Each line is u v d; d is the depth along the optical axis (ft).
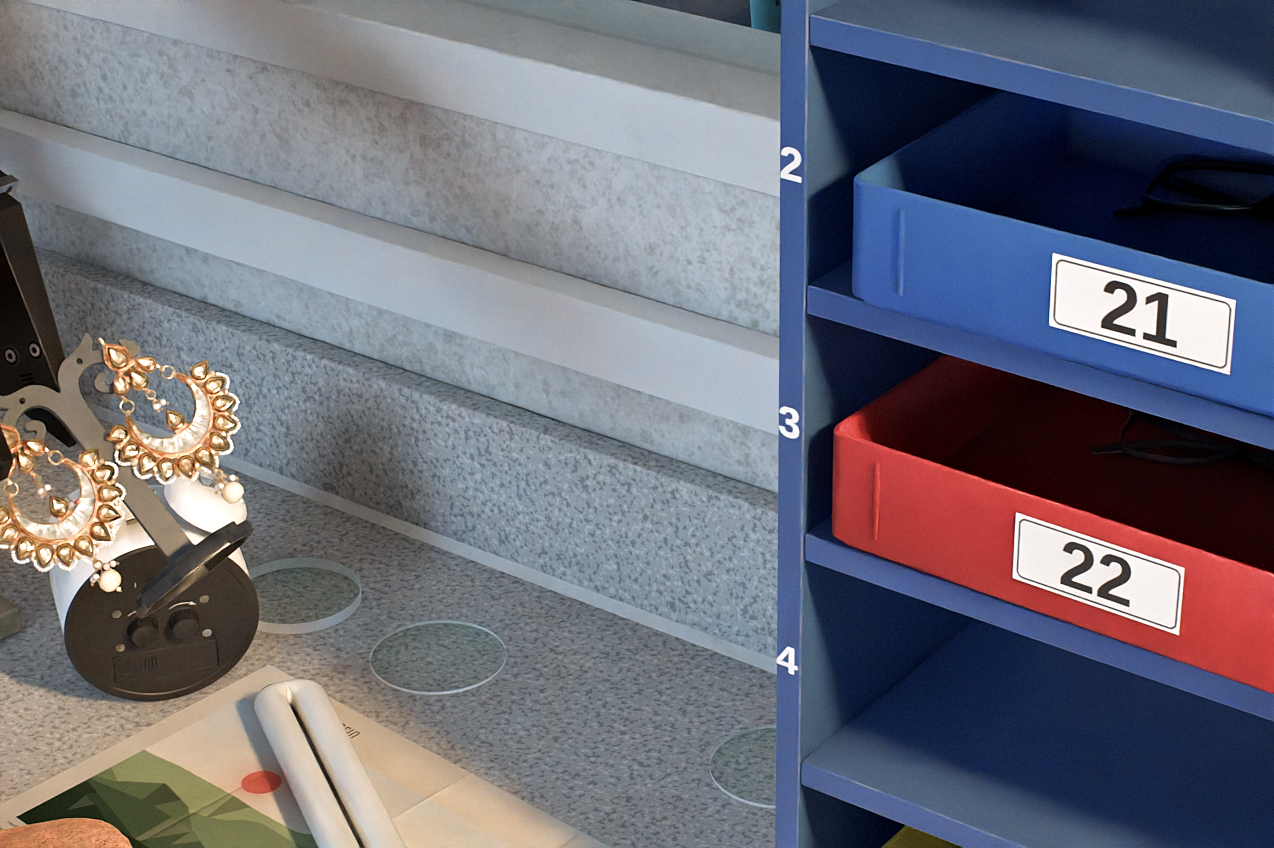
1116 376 3.245
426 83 4.786
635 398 4.781
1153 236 3.547
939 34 3.245
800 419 3.557
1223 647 3.278
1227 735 3.828
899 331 3.412
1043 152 3.747
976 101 3.702
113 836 4.067
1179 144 3.694
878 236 3.350
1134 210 3.593
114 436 3.764
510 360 4.928
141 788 4.428
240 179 5.158
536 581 4.991
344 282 4.984
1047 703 3.909
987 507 3.419
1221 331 3.120
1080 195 3.668
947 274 3.313
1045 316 3.254
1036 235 3.218
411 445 5.073
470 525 5.059
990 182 3.640
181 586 3.842
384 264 4.904
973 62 3.198
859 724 3.869
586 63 4.604
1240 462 3.749
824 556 3.625
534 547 4.980
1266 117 3.004
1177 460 3.685
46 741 4.550
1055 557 3.382
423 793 4.413
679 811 4.365
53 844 4.071
